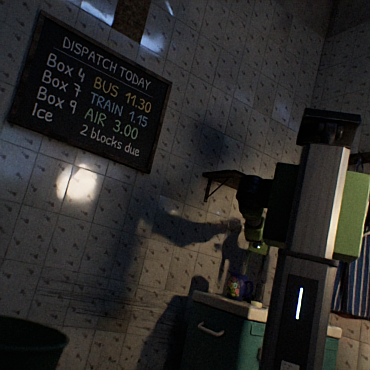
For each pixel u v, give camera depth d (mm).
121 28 1945
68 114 1782
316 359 1119
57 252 1752
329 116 1457
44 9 1755
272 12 2488
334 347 1911
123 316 1911
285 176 1372
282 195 1360
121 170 1922
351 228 1279
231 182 2163
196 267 2144
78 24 1832
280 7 2526
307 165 1257
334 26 2712
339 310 2069
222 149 2260
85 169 1828
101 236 1860
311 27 2678
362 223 1274
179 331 2077
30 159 1702
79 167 1812
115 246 1896
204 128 2196
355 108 2374
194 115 2162
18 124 1667
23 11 1710
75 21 1824
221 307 1785
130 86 1948
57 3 1785
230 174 2007
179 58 2118
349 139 1496
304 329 1137
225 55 2286
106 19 1905
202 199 2176
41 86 1724
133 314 1938
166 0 2084
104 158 1877
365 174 1306
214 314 1809
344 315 2064
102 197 1867
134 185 1957
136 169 1958
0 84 1651
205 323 1842
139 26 1997
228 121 2288
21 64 1698
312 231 1207
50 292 1733
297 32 2605
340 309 2069
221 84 2267
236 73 2328
